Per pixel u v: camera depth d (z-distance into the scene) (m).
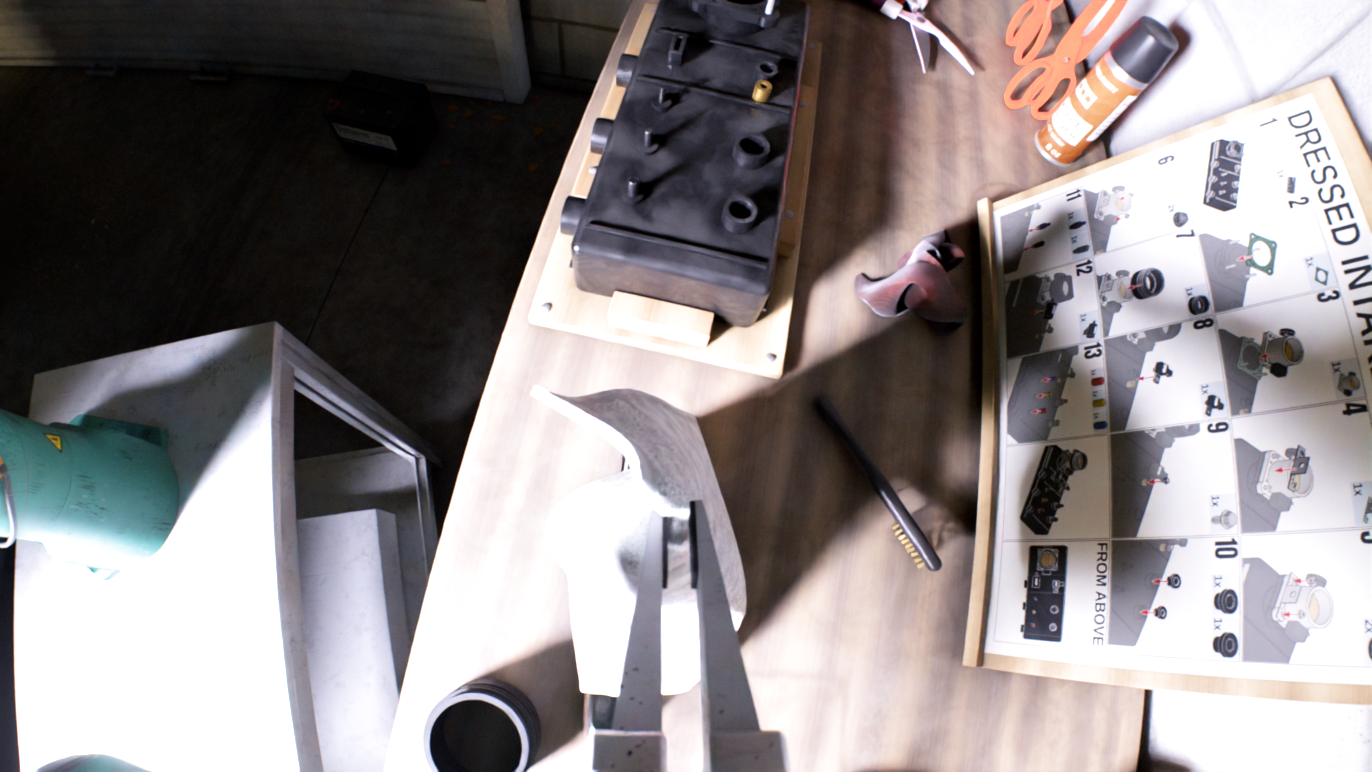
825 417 0.468
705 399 0.463
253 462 0.552
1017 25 0.688
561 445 0.440
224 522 0.528
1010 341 0.480
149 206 1.424
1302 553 0.248
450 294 1.419
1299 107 0.304
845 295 0.507
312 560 0.956
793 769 0.378
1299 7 0.349
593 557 0.290
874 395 0.478
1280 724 0.293
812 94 0.541
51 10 1.341
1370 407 0.236
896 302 0.474
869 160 0.563
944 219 0.548
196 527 0.522
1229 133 0.350
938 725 0.395
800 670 0.402
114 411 0.548
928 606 0.425
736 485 0.443
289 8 1.367
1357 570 0.220
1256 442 0.291
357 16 1.383
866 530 0.441
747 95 0.468
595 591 0.389
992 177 0.577
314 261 1.414
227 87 1.592
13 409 1.182
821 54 0.611
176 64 1.575
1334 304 0.266
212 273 1.375
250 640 0.494
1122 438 0.371
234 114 1.556
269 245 1.418
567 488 0.430
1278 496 0.270
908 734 0.392
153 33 1.455
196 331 1.318
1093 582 0.353
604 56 1.517
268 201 1.462
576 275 0.442
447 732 0.365
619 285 0.441
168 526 0.512
